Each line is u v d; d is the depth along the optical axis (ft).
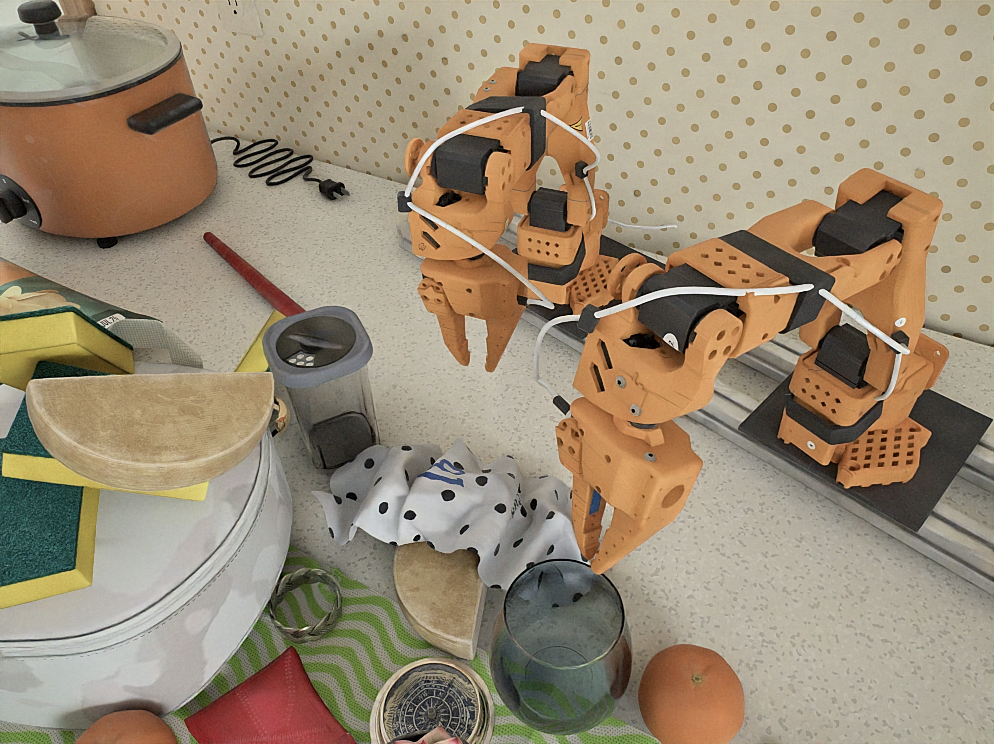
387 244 2.898
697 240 2.807
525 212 2.112
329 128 3.403
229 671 1.662
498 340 1.725
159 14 3.498
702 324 1.043
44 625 1.336
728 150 2.532
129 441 1.376
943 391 2.247
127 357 1.770
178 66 2.811
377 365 2.393
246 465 1.623
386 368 2.381
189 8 3.378
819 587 1.783
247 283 2.734
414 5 2.792
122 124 2.658
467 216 1.507
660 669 1.492
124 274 2.794
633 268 1.171
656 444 1.196
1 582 1.302
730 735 1.439
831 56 2.201
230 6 3.223
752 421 2.016
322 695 1.620
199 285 2.732
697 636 1.700
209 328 2.549
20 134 2.602
